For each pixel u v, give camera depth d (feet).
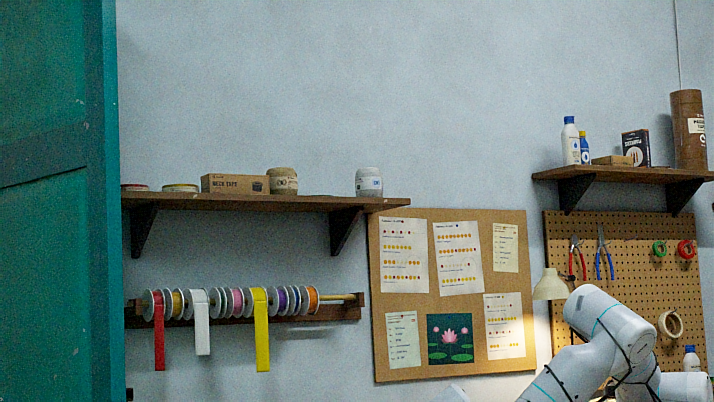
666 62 12.782
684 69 12.936
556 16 11.923
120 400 7.205
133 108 9.157
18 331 8.047
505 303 10.983
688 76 12.958
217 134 9.544
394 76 10.649
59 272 7.691
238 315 9.135
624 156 11.508
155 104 9.268
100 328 7.287
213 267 9.362
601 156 12.017
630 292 11.886
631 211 12.158
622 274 11.856
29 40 8.145
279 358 9.588
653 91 12.600
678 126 12.154
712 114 13.102
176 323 9.069
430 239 10.589
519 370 10.973
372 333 10.124
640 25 12.625
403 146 10.599
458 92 11.052
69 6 7.773
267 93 9.865
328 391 9.808
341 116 10.260
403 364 10.234
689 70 12.982
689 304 12.359
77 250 7.541
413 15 10.870
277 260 9.702
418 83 10.795
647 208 12.300
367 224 10.233
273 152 9.820
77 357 7.475
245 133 9.693
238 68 9.739
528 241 11.296
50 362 7.715
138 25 9.278
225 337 9.339
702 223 12.759
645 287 12.019
